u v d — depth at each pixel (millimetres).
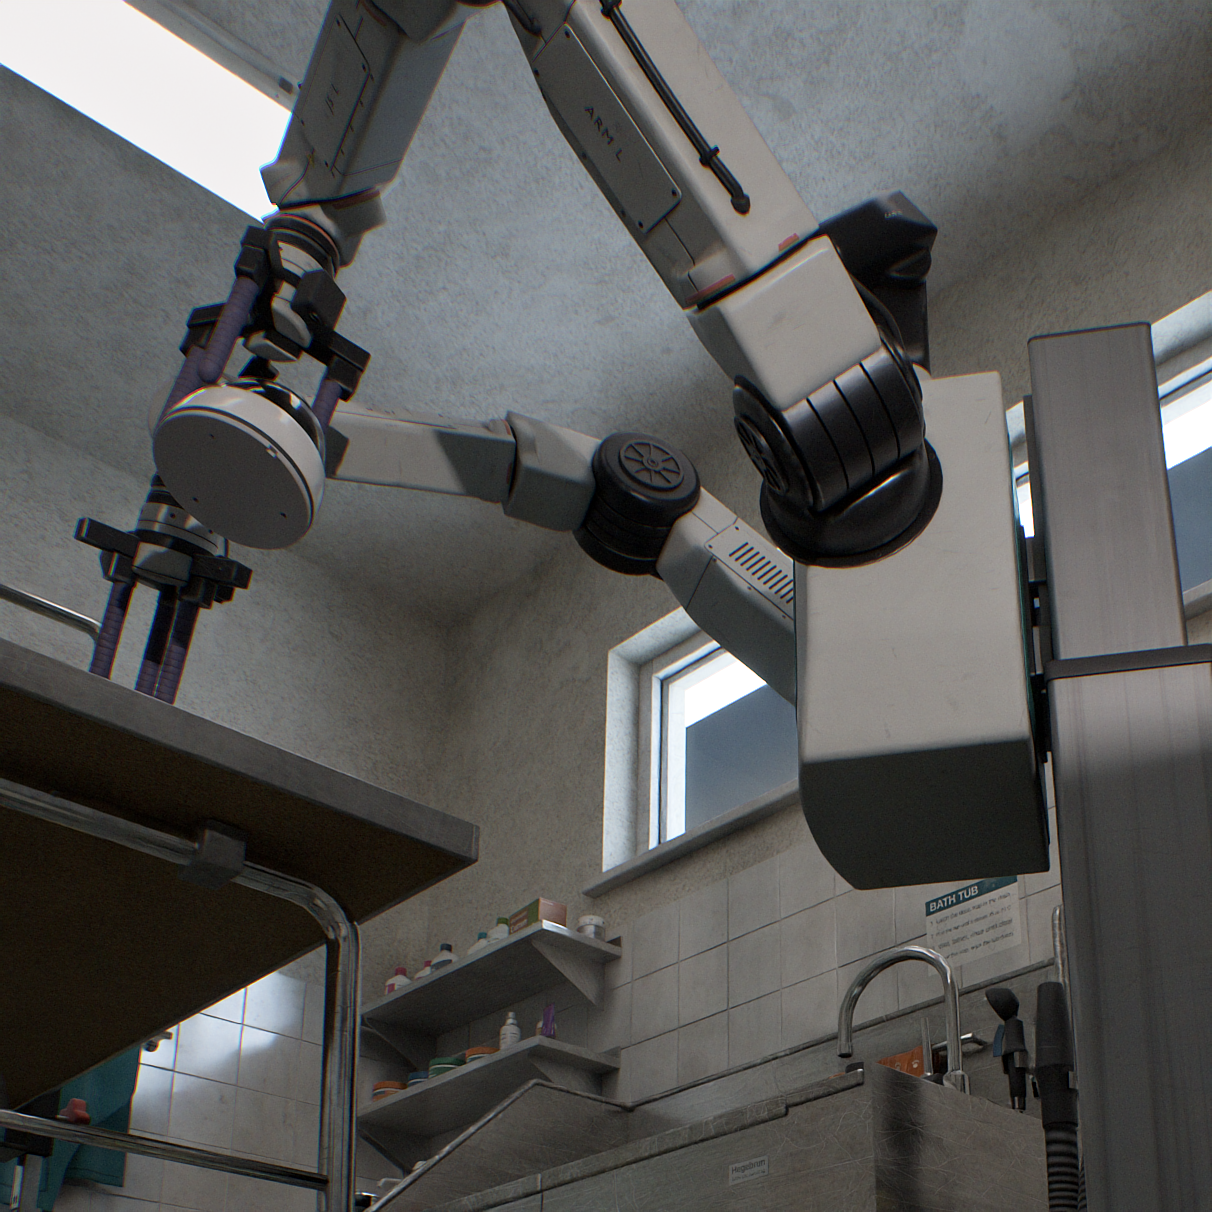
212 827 1097
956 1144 2227
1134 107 3006
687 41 1013
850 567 1199
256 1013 3796
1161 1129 1064
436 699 4435
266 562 4115
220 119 2881
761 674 1589
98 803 1047
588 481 1532
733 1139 2272
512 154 3063
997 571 1178
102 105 2837
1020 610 1208
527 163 3084
